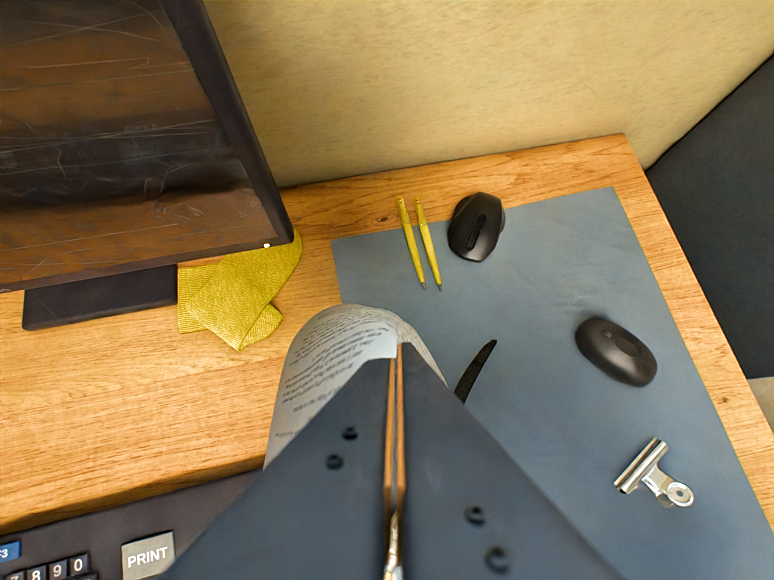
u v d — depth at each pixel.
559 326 0.510
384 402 0.097
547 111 0.535
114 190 0.248
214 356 0.483
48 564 0.394
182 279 0.505
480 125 0.532
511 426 0.468
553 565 0.053
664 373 0.495
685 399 0.486
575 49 0.444
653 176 0.740
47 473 0.436
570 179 0.585
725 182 0.610
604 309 0.520
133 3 0.152
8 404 0.457
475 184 0.577
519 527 0.059
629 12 0.413
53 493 0.430
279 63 0.383
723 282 0.644
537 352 0.498
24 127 0.193
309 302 0.510
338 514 0.061
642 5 0.408
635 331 0.512
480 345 0.499
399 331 0.162
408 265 0.531
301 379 0.245
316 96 0.429
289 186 0.570
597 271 0.538
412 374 0.112
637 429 0.472
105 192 0.248
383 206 0.560
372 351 0.128
